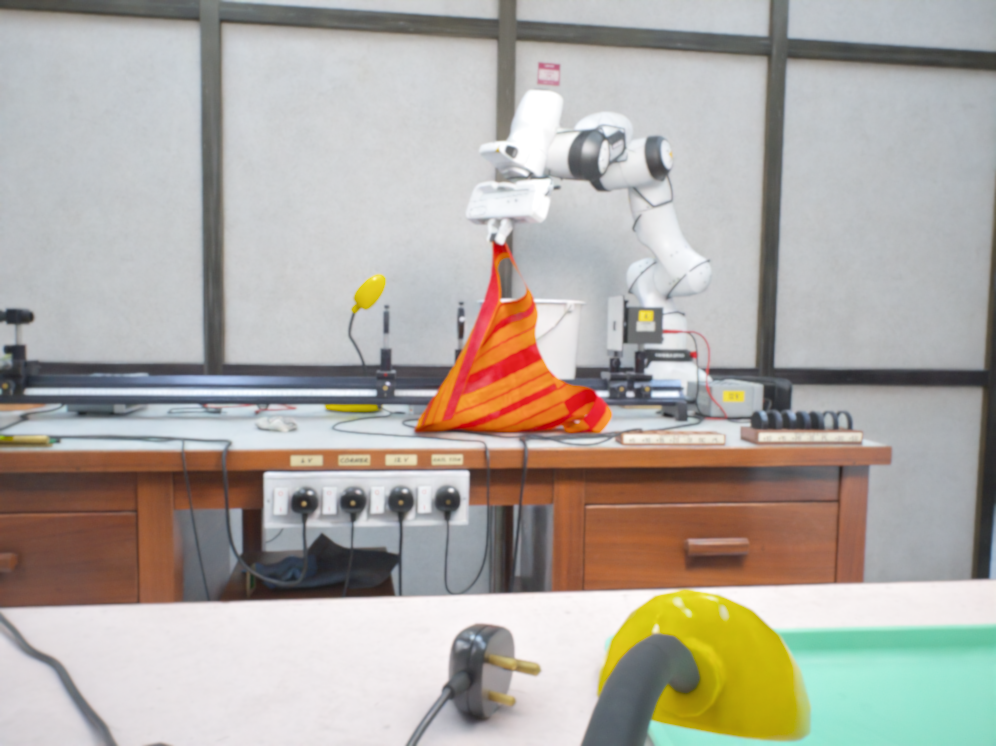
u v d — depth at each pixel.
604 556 1.324
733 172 2.827
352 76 2.635
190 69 2.568
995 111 2.938
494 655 0.386
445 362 2.746
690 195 2.813
